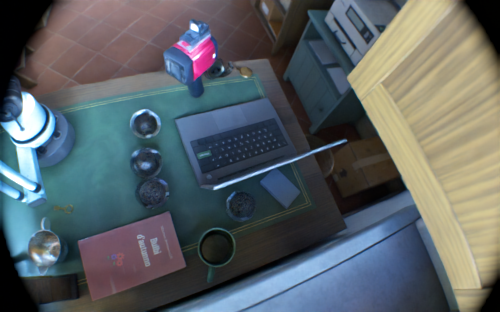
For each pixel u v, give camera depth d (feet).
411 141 0.980
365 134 5.917
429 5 0.730
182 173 2.071
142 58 5.424
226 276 1.843
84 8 5.640
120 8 5.900
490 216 0.729
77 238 1.672
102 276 1.544
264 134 2.354
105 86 2.207
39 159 1.667
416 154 0.972
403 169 1.055
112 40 5.434
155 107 2.249
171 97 2.333
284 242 2.056
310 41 5.011
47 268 1.363
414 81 0.900
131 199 1.886
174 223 1.900
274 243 2.033
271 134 2.374
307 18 5.543
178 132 2.209
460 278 0.872
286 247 2.044
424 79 0.858
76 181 1.824
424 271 1.329
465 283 0.849
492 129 0.668
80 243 1.585
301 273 1.163
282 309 1.078
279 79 6.173
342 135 5.963
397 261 1.312
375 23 3.481
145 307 1.621
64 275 1.512
